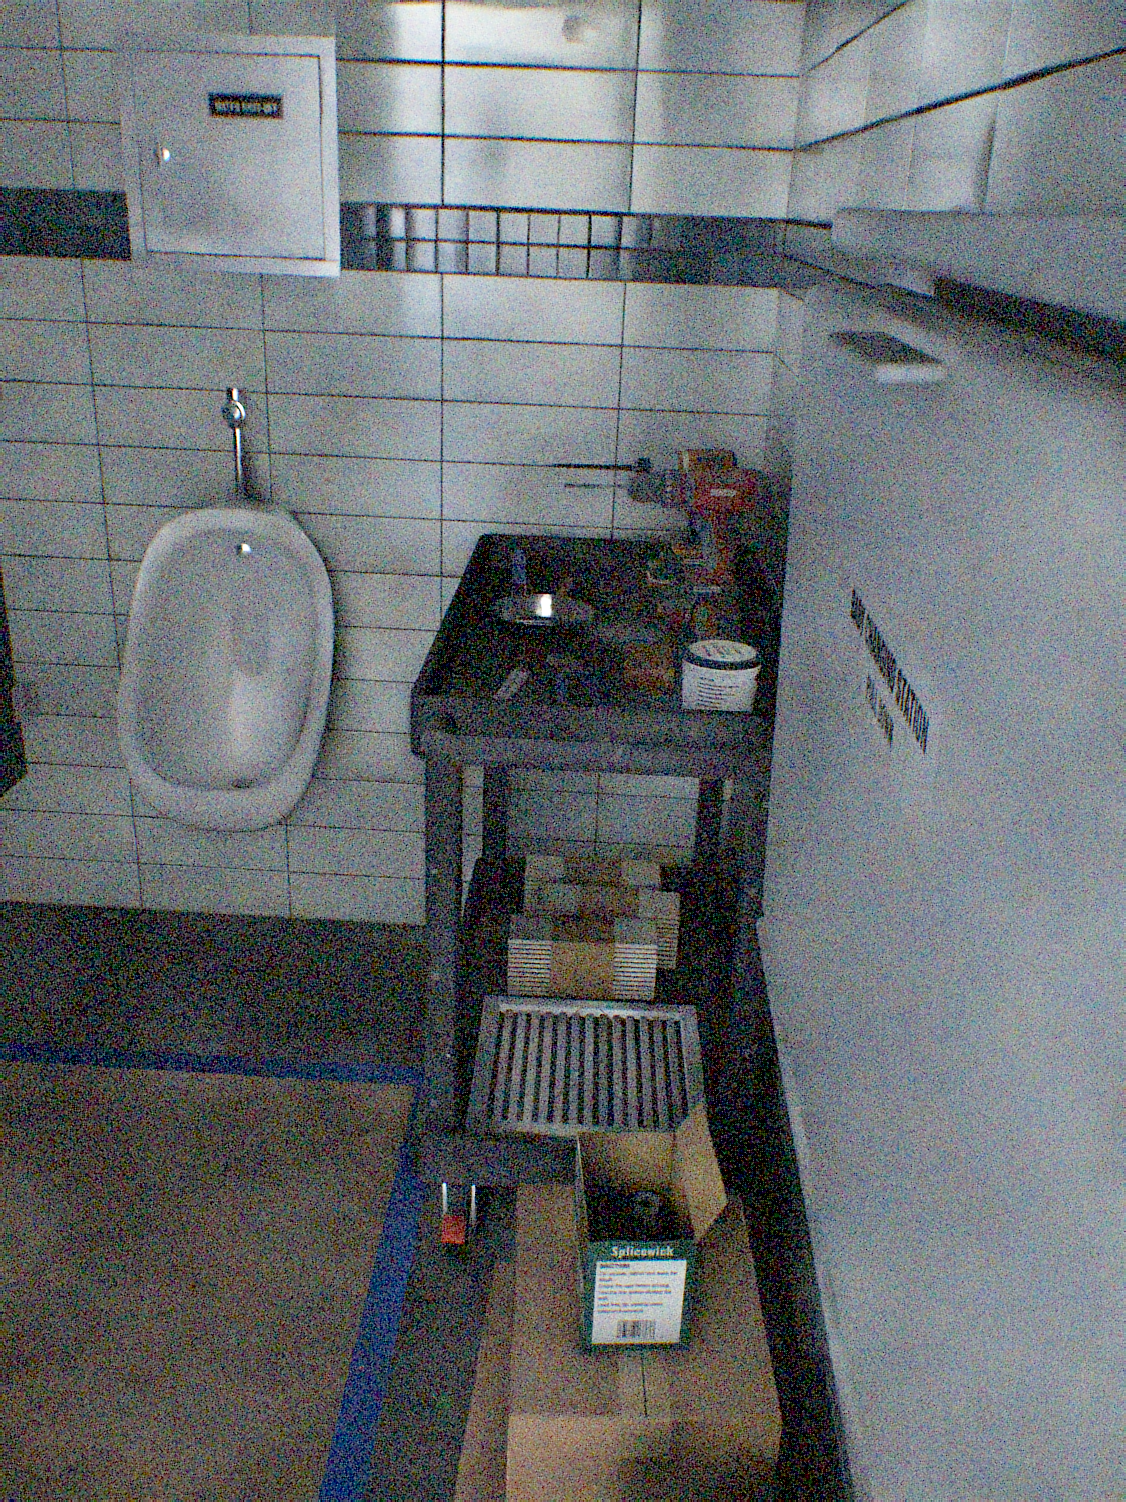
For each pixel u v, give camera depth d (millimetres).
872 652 673
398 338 2256
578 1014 2070
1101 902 351
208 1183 1971
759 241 2170
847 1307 707
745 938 1602
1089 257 422
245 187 2174
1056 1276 379
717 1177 1214
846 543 761
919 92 1197
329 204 2178
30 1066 2214
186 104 2131
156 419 2328
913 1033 566
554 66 2088
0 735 2460
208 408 2317
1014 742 431
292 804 2276
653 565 2118
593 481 2333
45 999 2398
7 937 2588
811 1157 843
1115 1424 333
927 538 559
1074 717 374
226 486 2368
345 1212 1926
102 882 2691
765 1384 1206
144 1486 1510
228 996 2429
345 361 2275
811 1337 1400
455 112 2119
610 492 2339
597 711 1482
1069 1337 368
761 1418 1172
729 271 2190
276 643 2432
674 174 2138
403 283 2222
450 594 2424
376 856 2637
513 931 2112
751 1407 1183
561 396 2280
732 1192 1439
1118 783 341
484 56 2087
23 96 2141
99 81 2127
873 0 1459
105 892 2699
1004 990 436
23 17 2097
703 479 1900
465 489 2349
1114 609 346
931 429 556
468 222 2181
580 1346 1238
